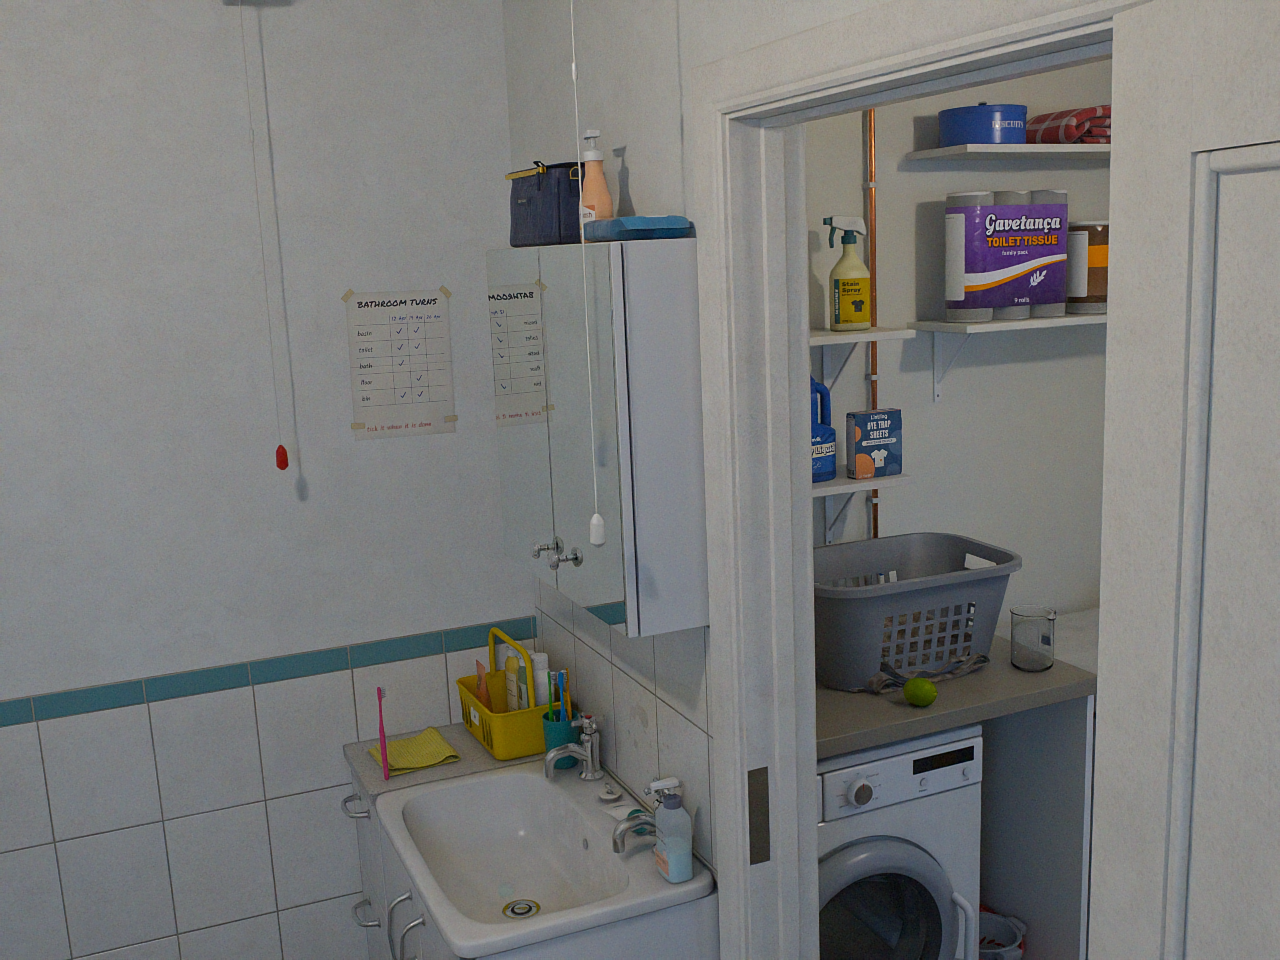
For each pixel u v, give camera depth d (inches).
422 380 100.57
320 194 95.22
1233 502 35.22
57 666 92.67
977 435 124.15
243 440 95.68
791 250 69.63
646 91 75.89
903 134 115.40
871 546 112.69
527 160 97.21
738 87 64.15
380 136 96.37
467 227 100.22
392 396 99.78
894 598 99.39
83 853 95.15
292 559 98.58
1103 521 41.35
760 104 63.40
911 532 122.66
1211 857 37.43
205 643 96.82
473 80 98.61
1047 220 114.89
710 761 77.57
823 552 110.91
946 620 102.22
